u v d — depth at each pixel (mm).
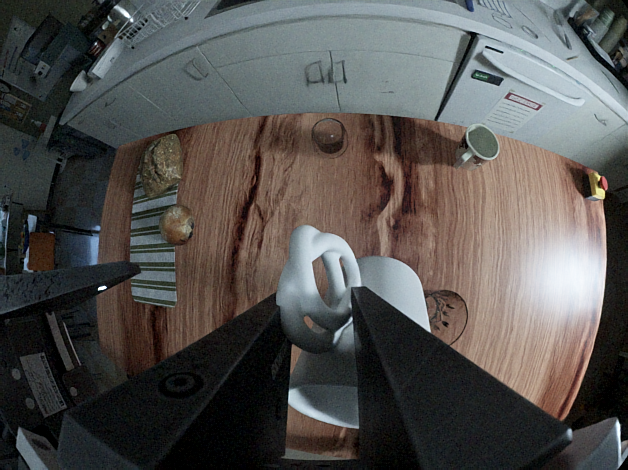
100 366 1563
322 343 84
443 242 409
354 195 455
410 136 446
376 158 455
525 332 336
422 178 432
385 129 459
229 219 503
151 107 914
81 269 65
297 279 81
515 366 328
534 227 361
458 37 412
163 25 571
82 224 1820
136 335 533
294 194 480
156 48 531
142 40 593
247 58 656
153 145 491
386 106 876
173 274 517
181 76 718
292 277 82
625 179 427
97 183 1816
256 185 500
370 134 464
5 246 1206
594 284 278
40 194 1991
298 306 80
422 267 413
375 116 466
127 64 574
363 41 542
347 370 81
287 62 680
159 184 497
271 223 482
